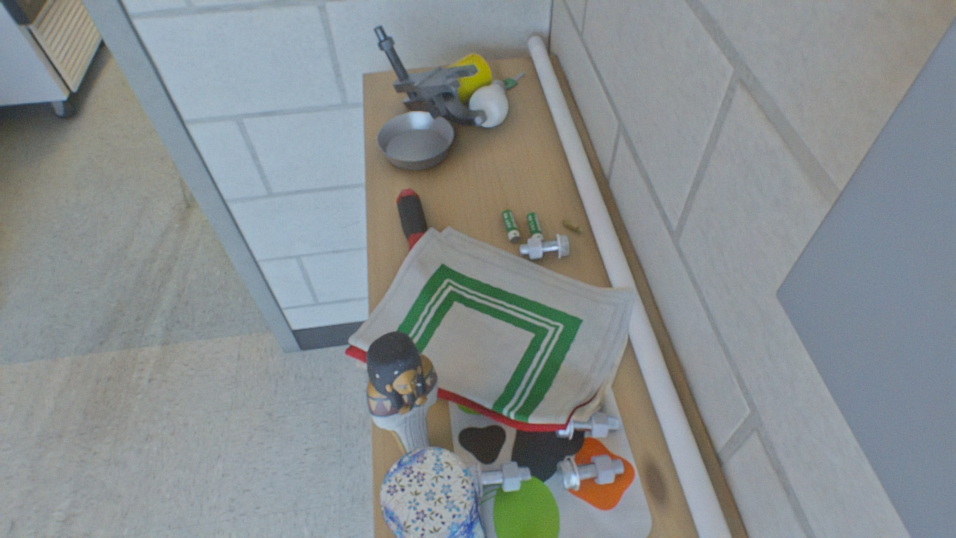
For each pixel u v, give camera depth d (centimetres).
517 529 52.9
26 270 193.3
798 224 39.8
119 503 146.1
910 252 19.5
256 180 120.9
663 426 57.3
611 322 65.2
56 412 161.6
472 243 74.0
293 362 169.9
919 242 19.1
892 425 21.3
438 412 60.3
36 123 241.8
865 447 22.8
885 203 20.3
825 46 35.2
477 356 63.3
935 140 18.0
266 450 153.8
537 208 78.0
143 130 237.6
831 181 36.3
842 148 34.8
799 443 42.9
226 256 195.3
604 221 72.9
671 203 60.6
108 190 216.2
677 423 56.4
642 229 70.2
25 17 203.8
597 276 70.8
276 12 94.4
